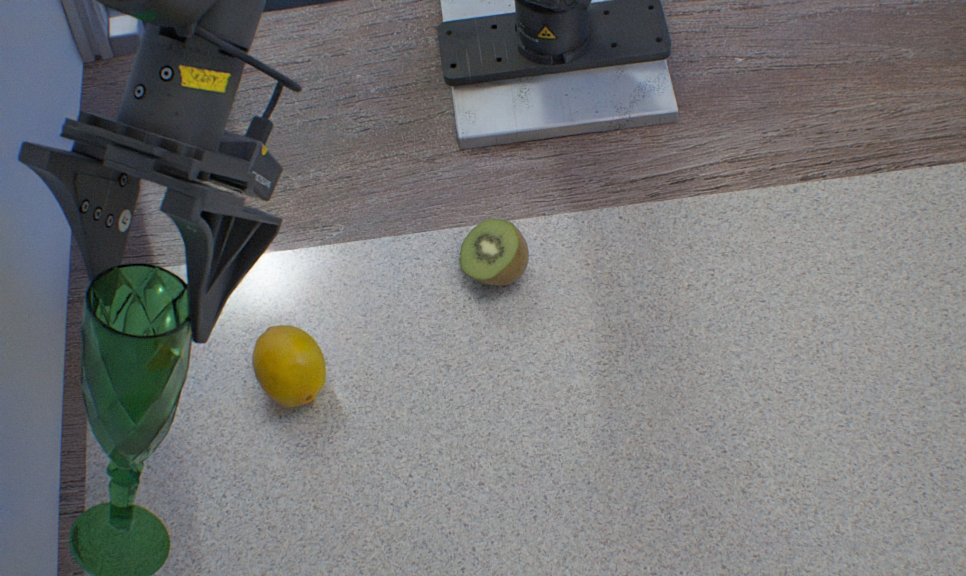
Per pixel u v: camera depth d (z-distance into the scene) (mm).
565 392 1235
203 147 828
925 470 1170
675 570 1142
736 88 1401
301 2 2390
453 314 1284
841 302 1261
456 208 1348
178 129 817
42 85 1321
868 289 1266
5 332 1134
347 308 1295
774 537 1150
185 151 795
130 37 1464
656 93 1382
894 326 1245
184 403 1255
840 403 1209
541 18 1356
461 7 1459
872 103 1380
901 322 1246
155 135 801
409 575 1156
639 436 1208
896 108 1375
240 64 835
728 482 1179
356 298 1300
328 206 1359
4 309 1139
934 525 1144
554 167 1365
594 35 1412
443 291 1297
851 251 1289
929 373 1218
